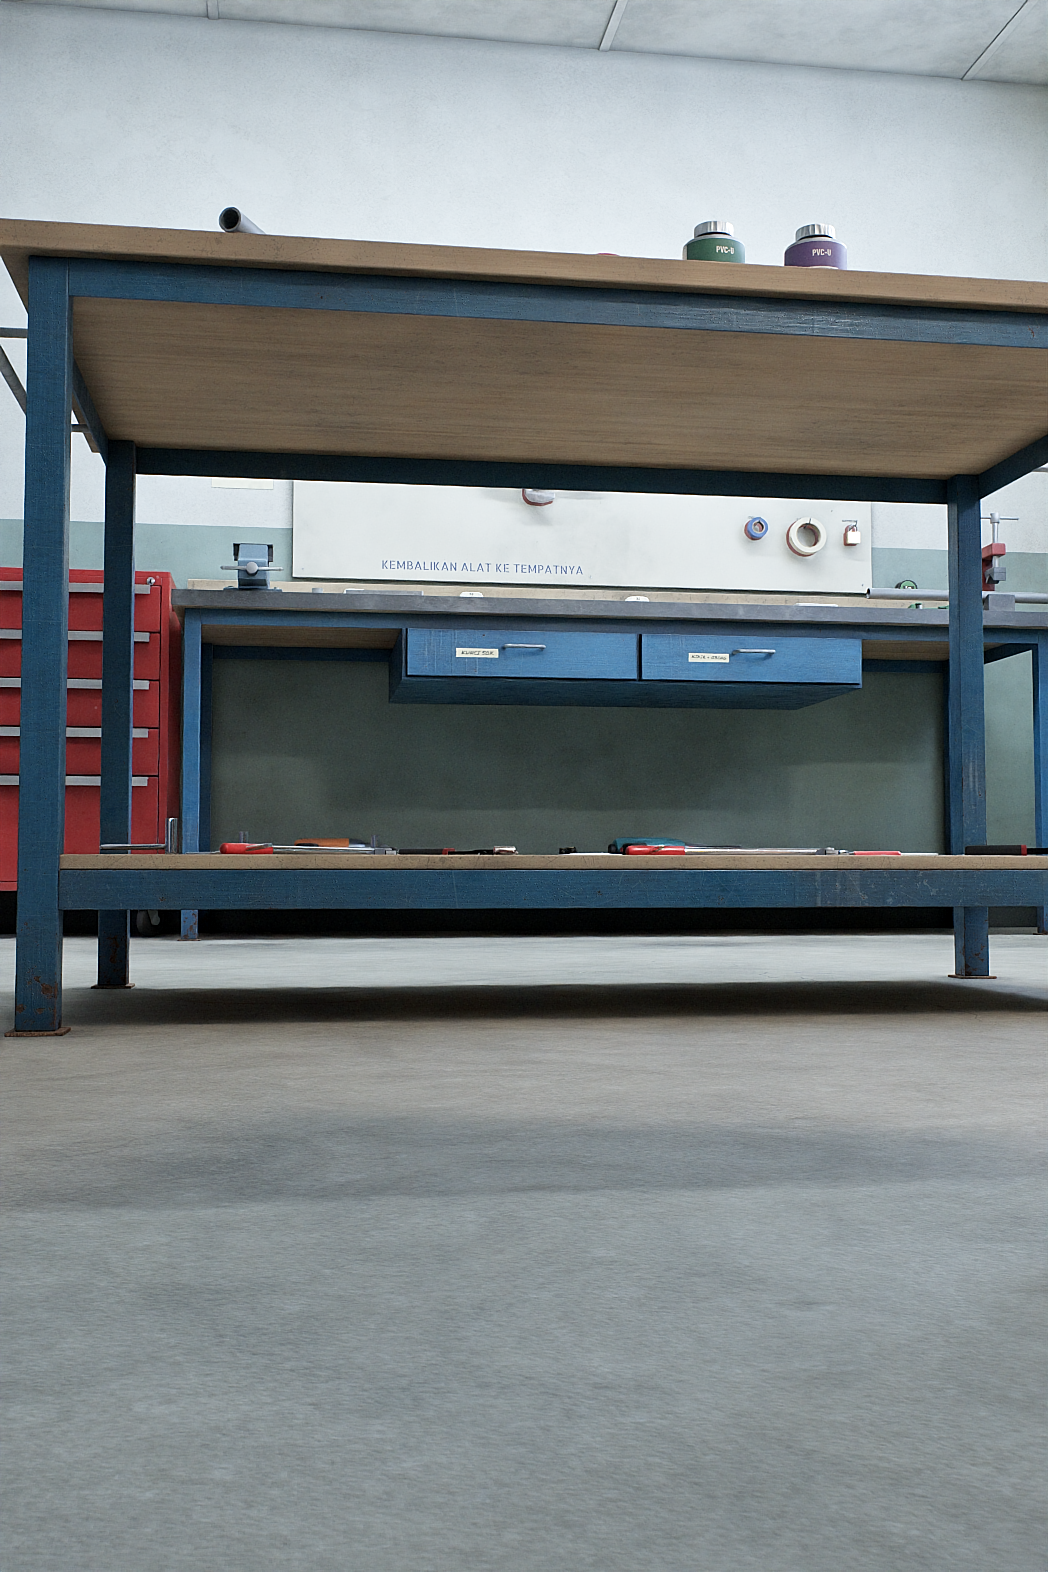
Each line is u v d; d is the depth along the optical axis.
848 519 4.929
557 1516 0.381
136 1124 0.991
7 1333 0.536
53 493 1.587
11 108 4.626
